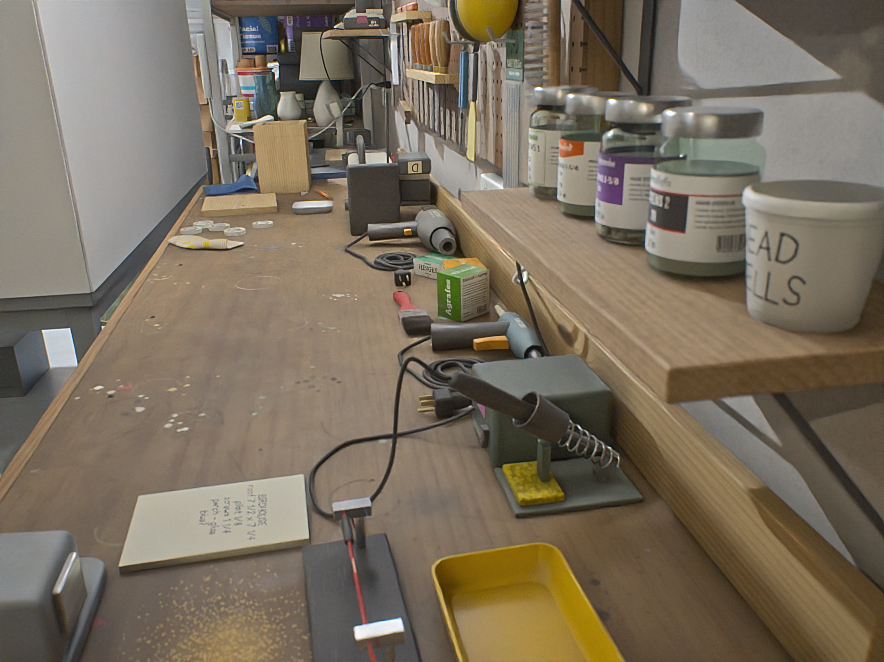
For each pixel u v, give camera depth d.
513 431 0.726
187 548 0.623
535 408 0.658
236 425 0.841
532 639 0.524
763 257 0.384
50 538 0.533
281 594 0.579
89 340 1.580
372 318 1.162
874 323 0.394
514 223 0.632
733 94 0.605
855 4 0.467
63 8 1.483
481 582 0.576
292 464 0.759
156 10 2.315
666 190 0.459
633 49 0.776
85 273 1.516
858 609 0.440
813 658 0.486
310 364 0.998
